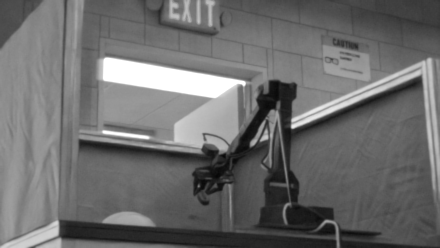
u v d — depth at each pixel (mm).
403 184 2609
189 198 3428
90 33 4160
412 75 2571
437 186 2427
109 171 3273
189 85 6294
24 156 2033
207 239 1959
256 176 3365
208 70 4604
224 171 2615
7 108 2229
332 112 2910
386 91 2706
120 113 7190
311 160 3050
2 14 3948
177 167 3439
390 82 2670
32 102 2043
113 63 5804
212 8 4515
